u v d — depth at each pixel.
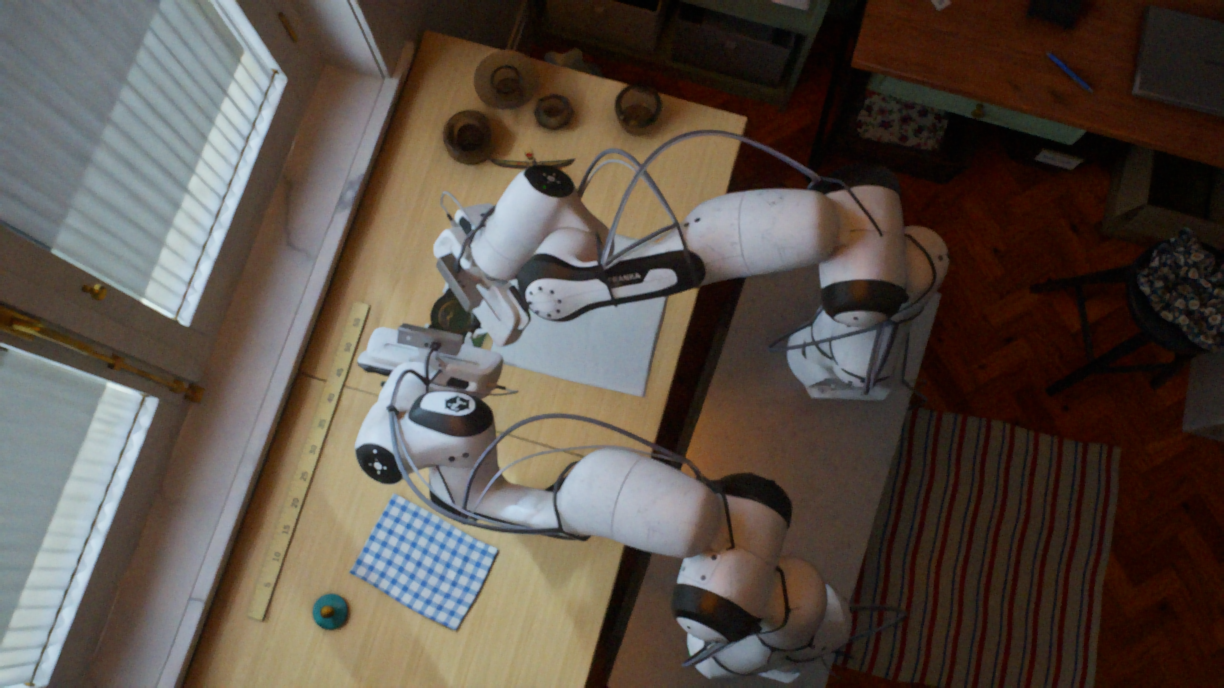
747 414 1.827
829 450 1.814
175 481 1.621
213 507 1.613
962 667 2.469
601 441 1.692
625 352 1.724
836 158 2.771
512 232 1.277
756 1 2.384
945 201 2.746
